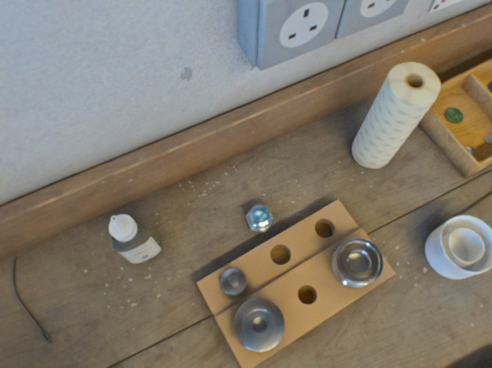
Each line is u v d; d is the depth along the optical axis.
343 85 0.543
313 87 0.517
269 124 0.538
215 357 0.466
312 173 0.565
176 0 0.332
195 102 0.464
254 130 0.532
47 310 0.485
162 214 0.537
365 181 0.561
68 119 0.391
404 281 0.504
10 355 0.463
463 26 0.564
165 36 0.359
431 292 0.499
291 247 0.496
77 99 0.374
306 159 0.574
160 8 0.331
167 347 0.470
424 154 0.579
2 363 0.460
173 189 0.553
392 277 0.506
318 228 0.525
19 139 0.382
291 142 0.585
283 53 0.383
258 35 0.357
